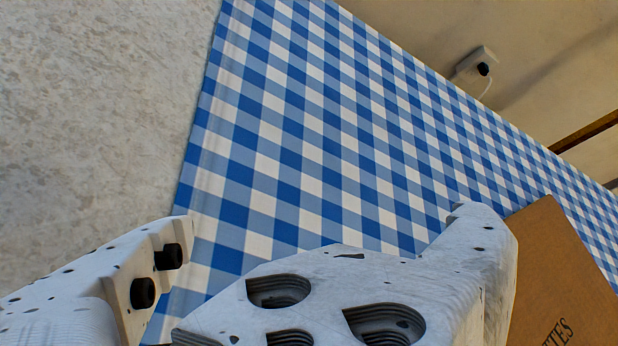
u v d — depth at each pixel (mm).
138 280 83
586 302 269
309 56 224
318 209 176
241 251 146
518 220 267
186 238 107
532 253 257
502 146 316
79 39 148
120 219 128
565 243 291
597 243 336
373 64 260
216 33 190
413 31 1427
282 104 194
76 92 139
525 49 1475
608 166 1954
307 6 246
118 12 164
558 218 304
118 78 150
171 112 157
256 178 165
